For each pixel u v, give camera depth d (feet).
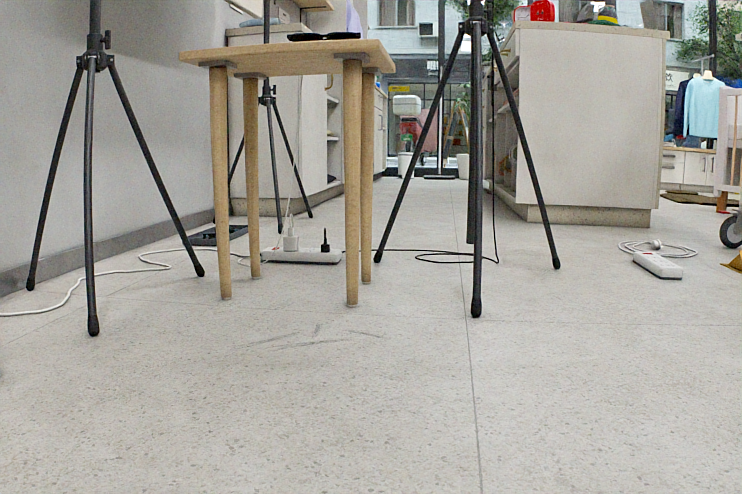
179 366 2.389
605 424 1.850
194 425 1.860
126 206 5.138
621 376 2.265
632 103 6.632
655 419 1.854
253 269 4.037
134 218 5.303
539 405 2.033
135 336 2.756
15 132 3.481
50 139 3.900
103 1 4.366
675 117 15.848
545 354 2.565
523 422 1.904
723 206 9.209
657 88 6.525
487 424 1.900
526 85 6.817
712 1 15.411
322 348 2.667
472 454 1.701
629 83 6.578
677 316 3.096
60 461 1.539
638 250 5.322
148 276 4.110
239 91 7.424
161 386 2.168
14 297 3.403
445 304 3.434
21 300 3.337
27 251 3.710
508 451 1.710
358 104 3.072
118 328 2.871
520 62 6.759
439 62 17.512
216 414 1.953
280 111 7.403
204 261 4.688
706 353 2.470
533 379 2.279
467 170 17.014
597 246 5.533
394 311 3.287
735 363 2.314
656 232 6.614
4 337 2.616
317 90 8.184
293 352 2.607
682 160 15.093
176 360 2.458
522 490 1.488
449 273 4.288
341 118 10.433
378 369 2.414
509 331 2.911
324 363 2.477
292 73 3.765
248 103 3.736
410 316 3.189
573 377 2.283
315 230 6.477
